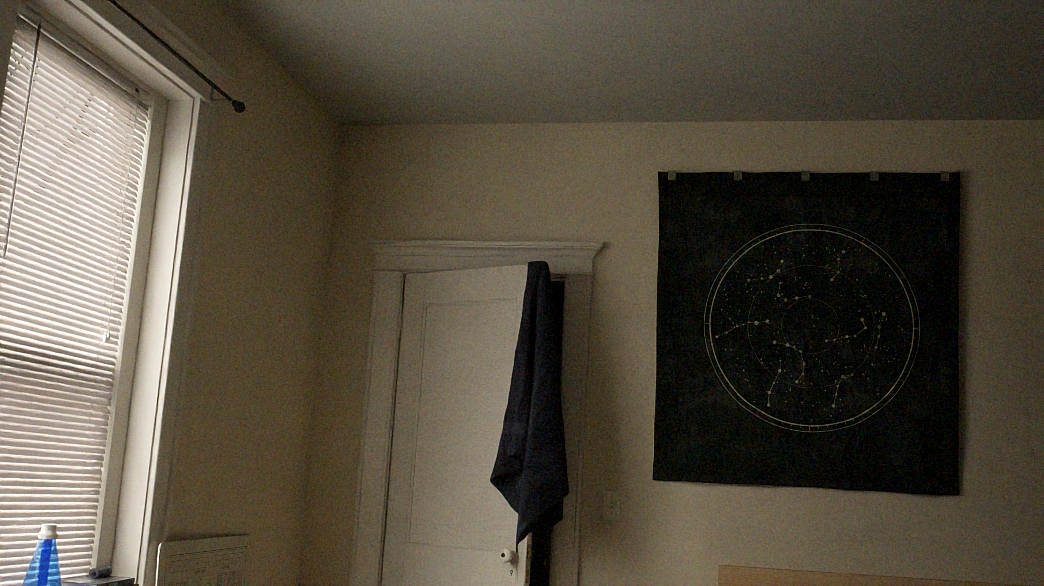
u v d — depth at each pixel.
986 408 3.948
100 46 2.985
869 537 3.943
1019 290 4.005
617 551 4.112
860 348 4.056
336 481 4.385
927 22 3.354
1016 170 4.091
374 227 4.568
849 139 4.241
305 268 4.331
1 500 2.656
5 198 2.648
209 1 3.466
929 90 3.896
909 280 4.068
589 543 4.138
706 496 4.086
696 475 4.071
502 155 4.516
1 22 2.591
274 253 4.027
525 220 4.441
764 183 4.244
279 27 3.698
